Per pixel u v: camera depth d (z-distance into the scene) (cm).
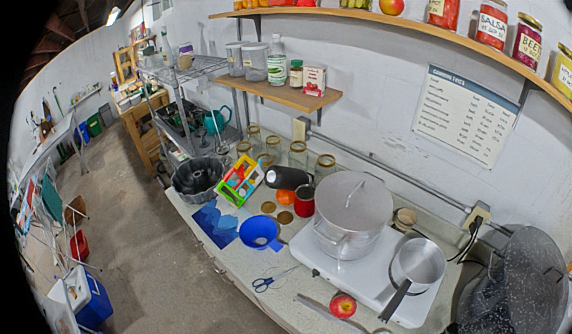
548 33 20.5
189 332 112.3
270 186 75.7
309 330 55.3
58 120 215.9
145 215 184.8
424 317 50.7
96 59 251.1
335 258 66.9
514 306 26.1
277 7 51.4
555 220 39.8
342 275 62.8
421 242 63.0
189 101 157.8
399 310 53.4
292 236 80.9
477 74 44.9
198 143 123.5
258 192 96.7
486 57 40.4
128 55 299.9
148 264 146.7
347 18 60.5
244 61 78.7
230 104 131.5
